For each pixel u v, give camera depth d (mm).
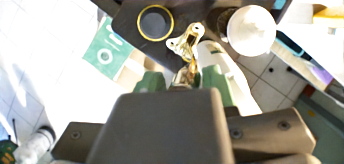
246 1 377
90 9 1357
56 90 1433
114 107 53
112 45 1054
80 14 1365
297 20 360
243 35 251
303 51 772
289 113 62
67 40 1389
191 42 211
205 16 385
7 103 1492
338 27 274
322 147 845
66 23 1379
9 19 1415
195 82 118
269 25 248
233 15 268
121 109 52
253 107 152
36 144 1229
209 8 383
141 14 377
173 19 390
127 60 1090
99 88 1403
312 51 362
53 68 1418
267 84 1318
